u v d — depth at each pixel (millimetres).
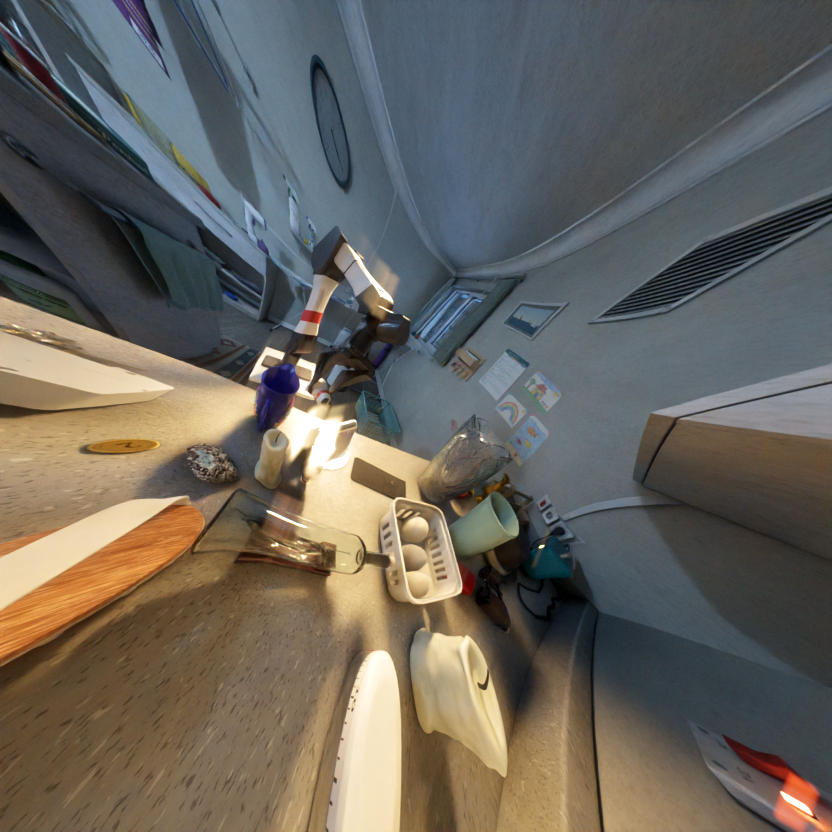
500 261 1758
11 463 210
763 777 321
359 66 1860
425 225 2211
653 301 859
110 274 942
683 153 1029
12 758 156
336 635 218
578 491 762
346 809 159
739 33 936
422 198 1983
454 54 1374
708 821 293
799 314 689
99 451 226
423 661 237
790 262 746
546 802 253
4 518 192
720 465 342
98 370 247
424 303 3153
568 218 1259
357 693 180
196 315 1207
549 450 976
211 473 235
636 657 482
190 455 238
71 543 154
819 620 552
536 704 321
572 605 617
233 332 1873
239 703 177
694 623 593
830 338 654
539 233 1378
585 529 707
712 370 698
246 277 2303
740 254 804
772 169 884
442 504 630
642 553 633
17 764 156
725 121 983
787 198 824
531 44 1154
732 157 962
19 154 820
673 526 621
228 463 260
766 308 718
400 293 2956
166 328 1107
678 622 601
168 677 171
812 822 299
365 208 2116
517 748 284
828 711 479
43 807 154
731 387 669
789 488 337
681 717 382
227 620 187
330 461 470
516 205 1381
